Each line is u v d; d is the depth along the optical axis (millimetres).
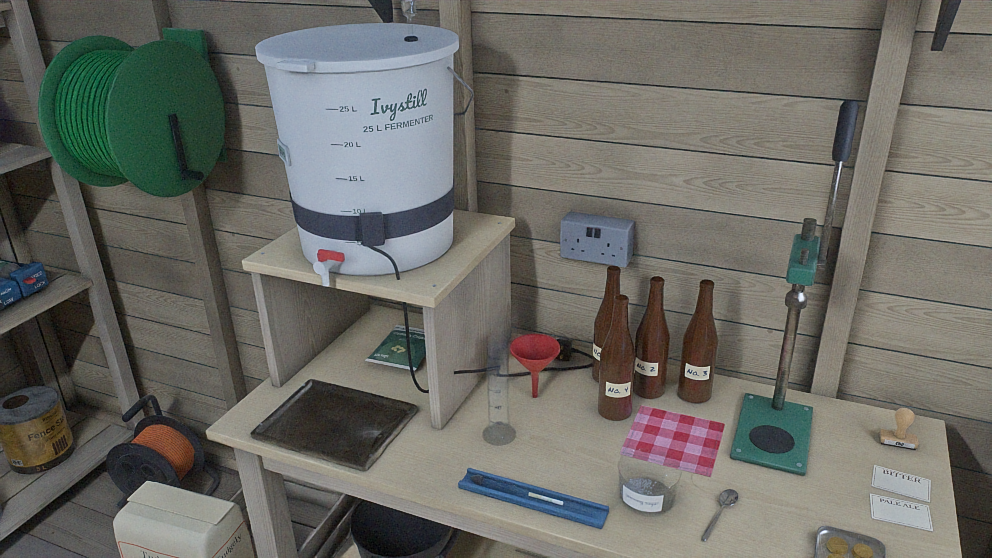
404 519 1945
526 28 1548
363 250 1406
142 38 1954
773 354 1638
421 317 1894
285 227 2036
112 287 2438
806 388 1642
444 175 1435
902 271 1460
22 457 2338
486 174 1727
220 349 2282
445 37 1396
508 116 1646
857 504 1306
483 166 1722
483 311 1607
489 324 1651
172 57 1681
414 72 1286
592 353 1735
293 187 1419
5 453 2357
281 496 1643
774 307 1592
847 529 1257
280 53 1301
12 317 2103
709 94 1462
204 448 2550
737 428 1472
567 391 1609
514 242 1775
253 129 1937
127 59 1576
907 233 1428
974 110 1302
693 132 1504
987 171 1333
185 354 2437
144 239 2279
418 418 1540
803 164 1448
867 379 1579
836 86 1369
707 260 1606
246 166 1999
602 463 1411
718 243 1581
